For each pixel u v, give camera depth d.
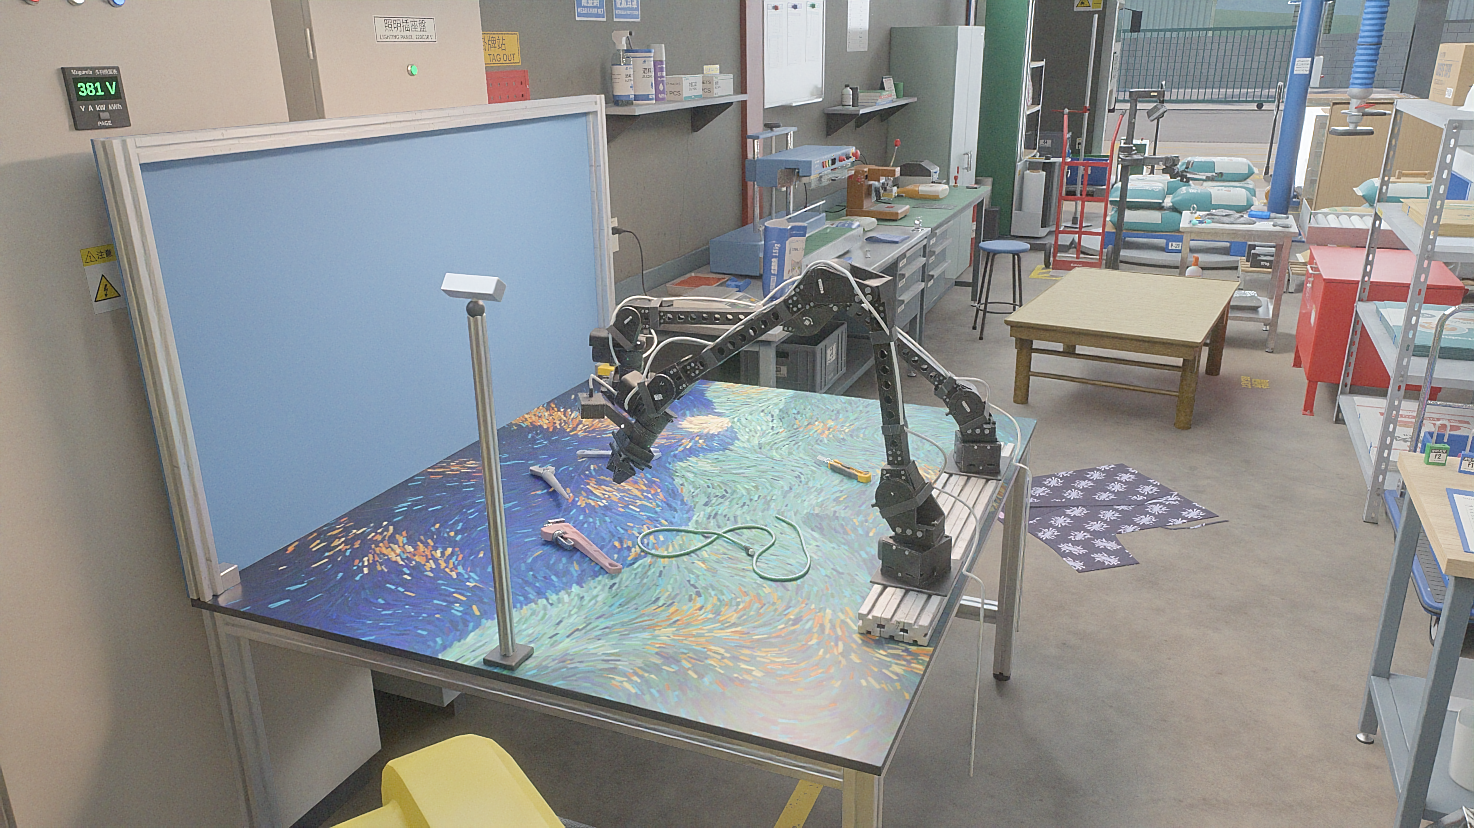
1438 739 2.194
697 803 2.562
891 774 2.656
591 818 2.518
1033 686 3.010
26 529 1.732
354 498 2.316
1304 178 10.864
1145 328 4.875
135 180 1.712
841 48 6.198
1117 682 3.027
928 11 7.952
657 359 4.465
